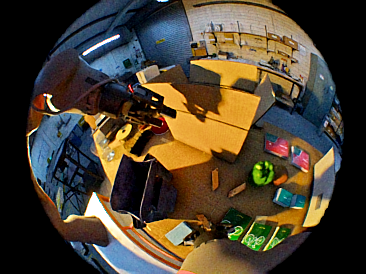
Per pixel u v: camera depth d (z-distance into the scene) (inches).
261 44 45.53
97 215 12.14
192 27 67.77
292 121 50.57
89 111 5.03
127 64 153.35
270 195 9.75
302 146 11.40
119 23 62.31
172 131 18.75
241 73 12.28
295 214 4.81
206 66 15.12
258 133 17.18
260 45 47.14
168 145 20.39
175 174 16.23
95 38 59.30
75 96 3.55
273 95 5.47
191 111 11.33
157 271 4.33
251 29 38.21
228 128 10.03
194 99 8.92
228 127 9.93
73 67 2.24
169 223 11.10
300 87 32.78
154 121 10.53
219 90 6.35
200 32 68.69
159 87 9.74
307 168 7.89
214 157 16.63
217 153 15.33
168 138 21.56
